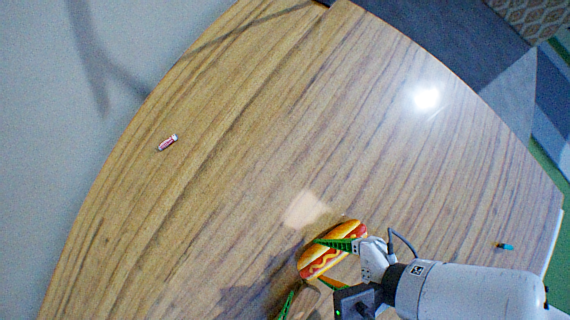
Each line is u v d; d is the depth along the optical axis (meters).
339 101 0.439
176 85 0.447
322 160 0.419
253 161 0.419
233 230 0.398
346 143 0.424
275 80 0.446
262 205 0.406
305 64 0.453
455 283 0.134
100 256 0.383
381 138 0.426
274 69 0.451
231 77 0.448
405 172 0.414
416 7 1.421
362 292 0.186
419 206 0.402
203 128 0.430
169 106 0.439
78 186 0.417
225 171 0.416
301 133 0.428
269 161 0.419
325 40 0.464
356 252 0.263
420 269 0.175
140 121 0.434
